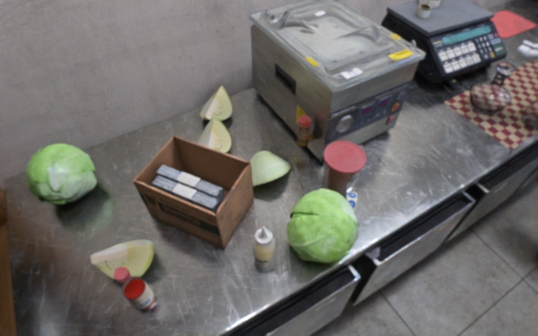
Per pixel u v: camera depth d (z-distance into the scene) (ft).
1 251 3.789
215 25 4.114
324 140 3.430
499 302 4.950
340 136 3.529
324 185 3.556
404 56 3.183
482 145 3.938
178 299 2.781
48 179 3.012
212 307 2.739
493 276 5.220
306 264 2.983
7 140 3.693
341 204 2.735
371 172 3.670
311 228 2.631
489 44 4.641
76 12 3.217
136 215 3.318
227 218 2.878
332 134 3.420
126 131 4.483
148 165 2.958
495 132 4.079
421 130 4.105
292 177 3.628
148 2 3.518
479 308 4.900
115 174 3.663
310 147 3.771
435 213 3.552
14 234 3.170
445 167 3.714
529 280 5.164
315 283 3.064
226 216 2.839
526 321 4.757
